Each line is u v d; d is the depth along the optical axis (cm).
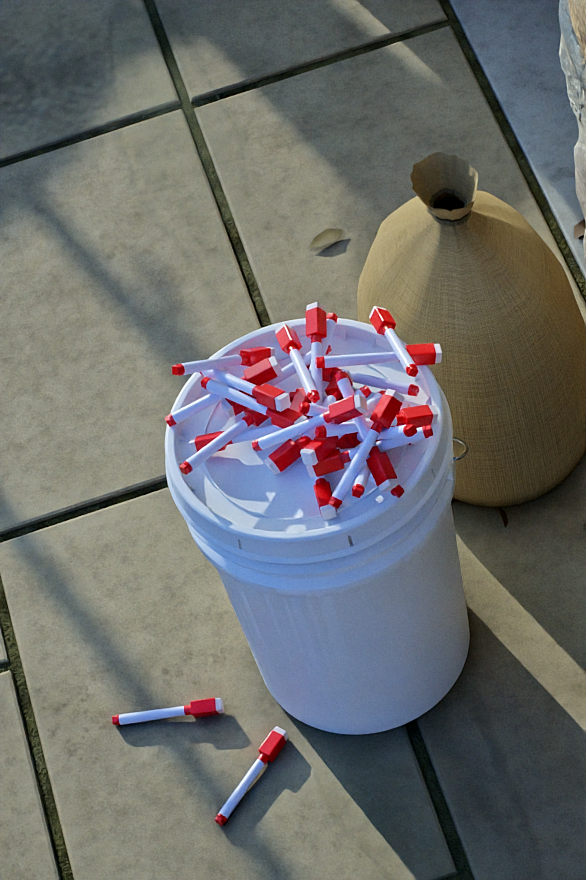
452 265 272.8
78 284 328.3
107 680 287.6
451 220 270.7
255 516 246.7
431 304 274.2
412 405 251.9
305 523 245.0
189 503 247.1
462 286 272.4
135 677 287.1
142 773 278.8
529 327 273.8
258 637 265.8
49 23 362.4
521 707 275.1
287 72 347.4
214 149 339.8
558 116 331.4
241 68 348.8
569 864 262.0
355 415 241.9
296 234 326.9
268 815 272.4
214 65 350.2
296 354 253.7
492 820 267.0
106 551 299.4
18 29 362.8
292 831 270.6
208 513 245.7
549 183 324.0
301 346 255.8
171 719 282.6
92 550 299.9
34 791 279.8
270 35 352.0
